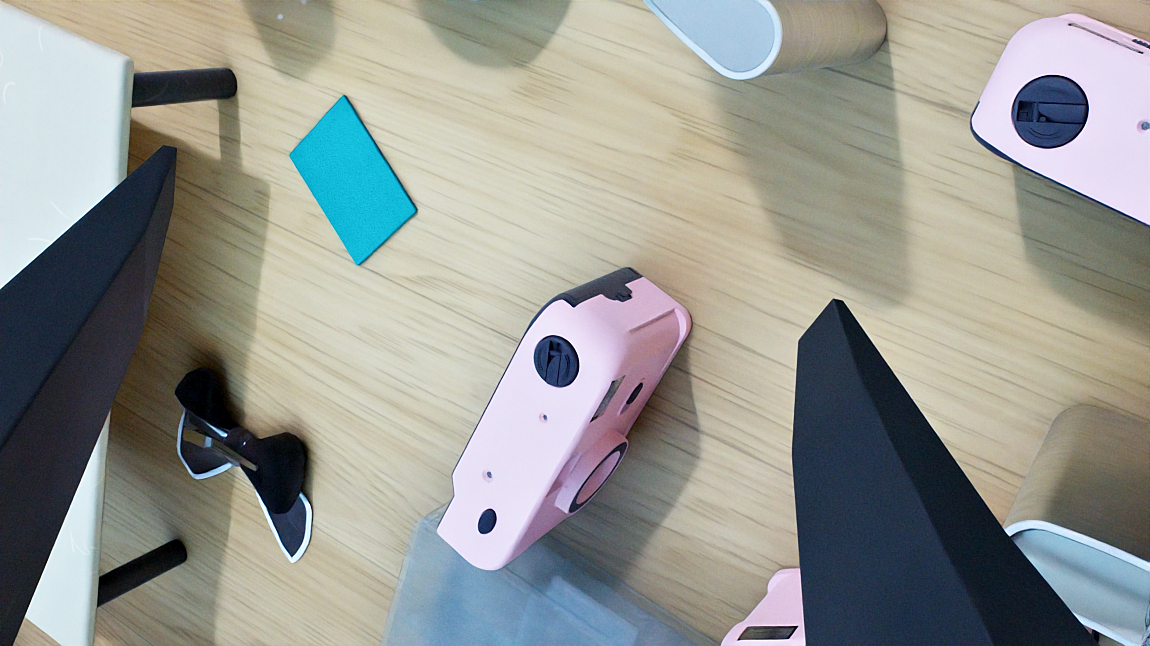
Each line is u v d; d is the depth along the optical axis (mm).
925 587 123
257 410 550
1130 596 263
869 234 372
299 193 501
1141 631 264
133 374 595
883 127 361
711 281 406
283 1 479
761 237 392
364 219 482
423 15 443
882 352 379
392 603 533
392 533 522
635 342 380
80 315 106
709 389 417
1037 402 357
